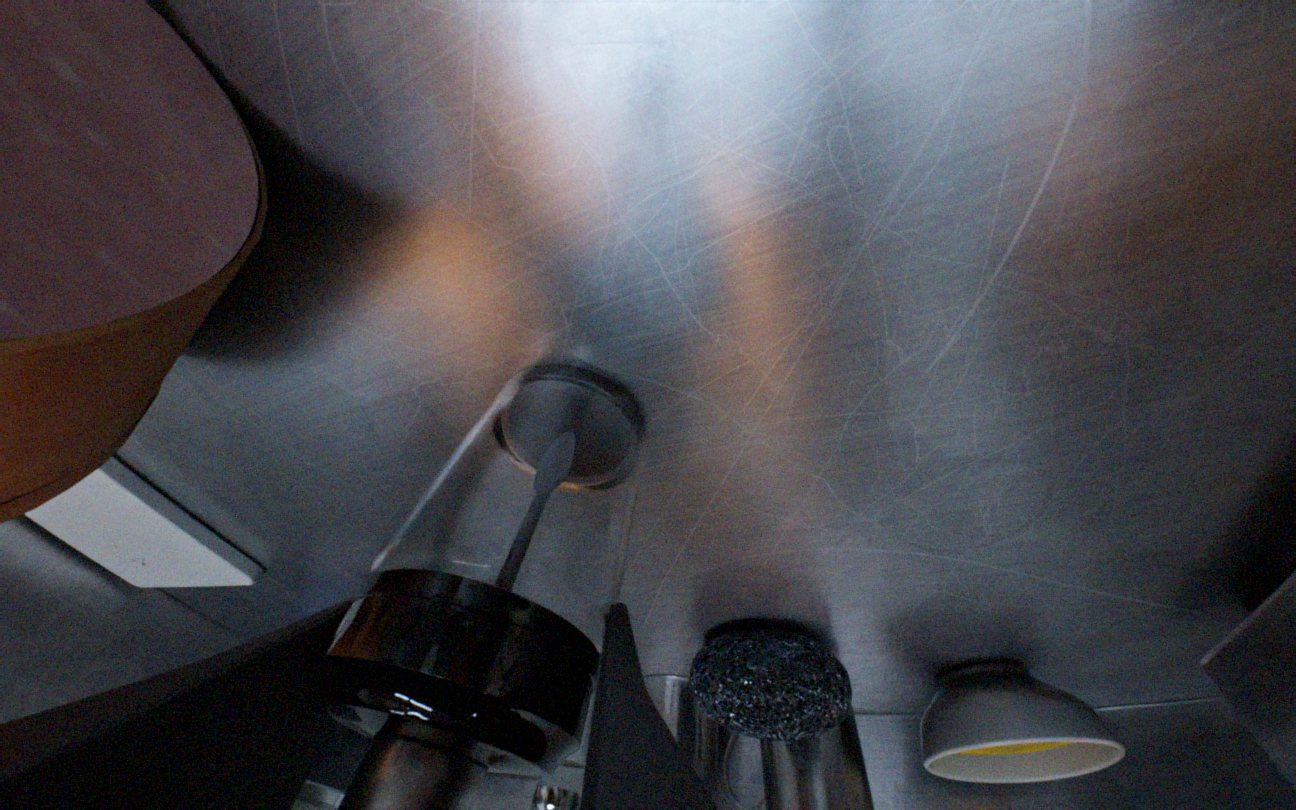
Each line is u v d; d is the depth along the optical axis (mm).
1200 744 179
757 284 97
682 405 123
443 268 108
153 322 65
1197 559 129
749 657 177
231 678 53
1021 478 120
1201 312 82
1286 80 56
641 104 79
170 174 71
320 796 355
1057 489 120
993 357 98
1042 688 168
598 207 92
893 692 232
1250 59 56
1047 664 188
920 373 104
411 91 83
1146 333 87
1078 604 154
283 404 155
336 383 142
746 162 82
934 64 67
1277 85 57
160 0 77
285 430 165
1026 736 152
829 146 78
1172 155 67
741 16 68
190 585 300
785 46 69
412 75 81
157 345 75
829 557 158
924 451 119
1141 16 57
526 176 90
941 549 145
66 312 53
